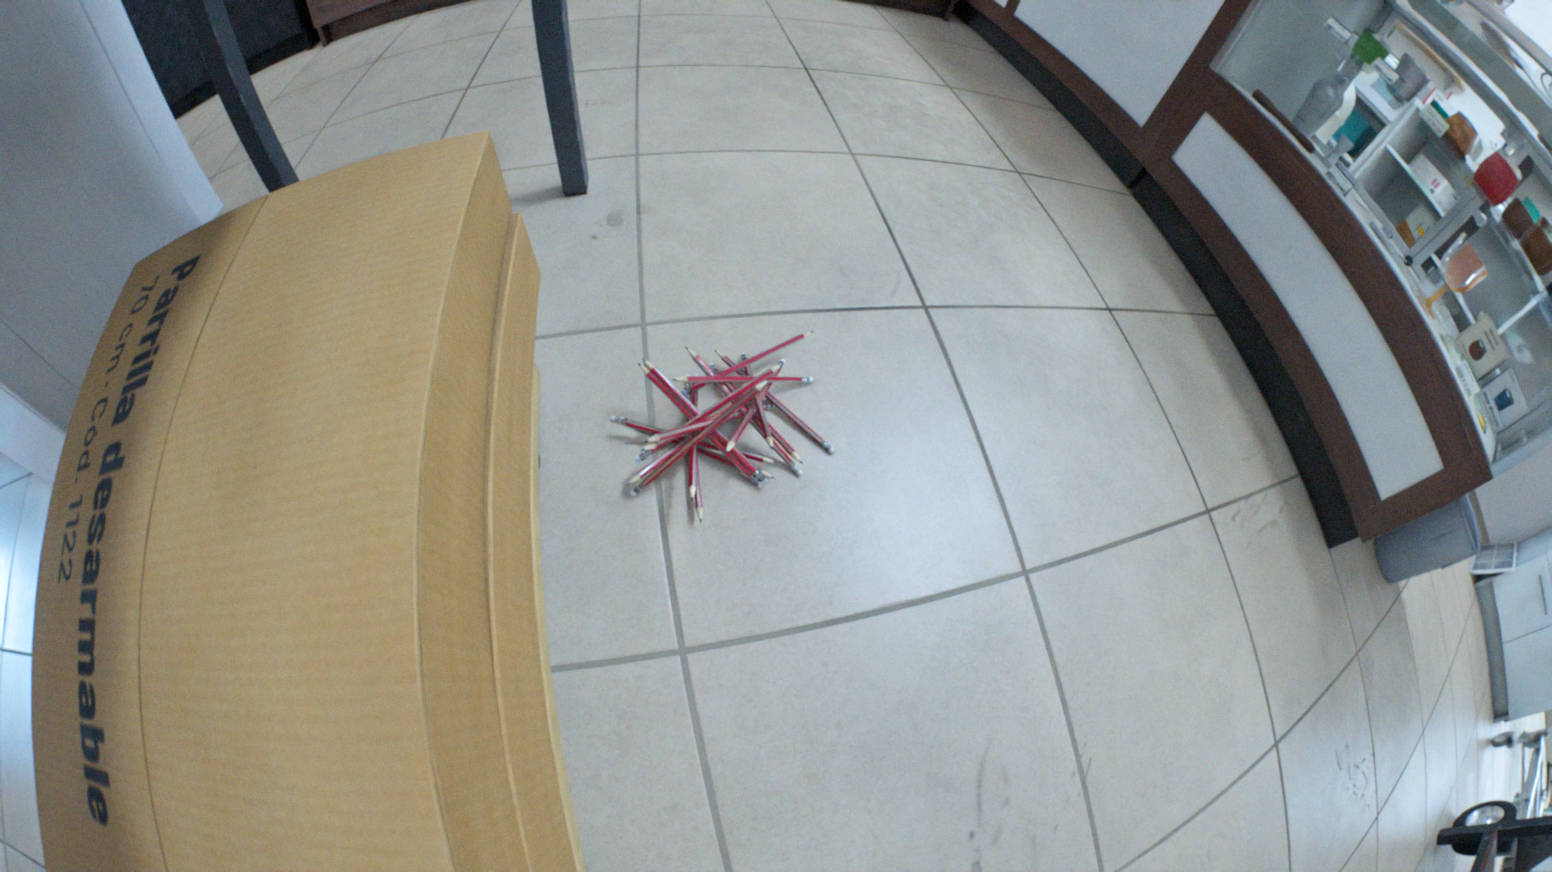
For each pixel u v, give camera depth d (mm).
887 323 684
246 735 129
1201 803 461
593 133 780
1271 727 519
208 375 192
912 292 720
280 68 866
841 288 697
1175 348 810
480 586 256
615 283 636
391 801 142
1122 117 981
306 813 125
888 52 1155
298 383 206
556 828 259
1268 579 629
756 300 661
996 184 914
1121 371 744
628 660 451
